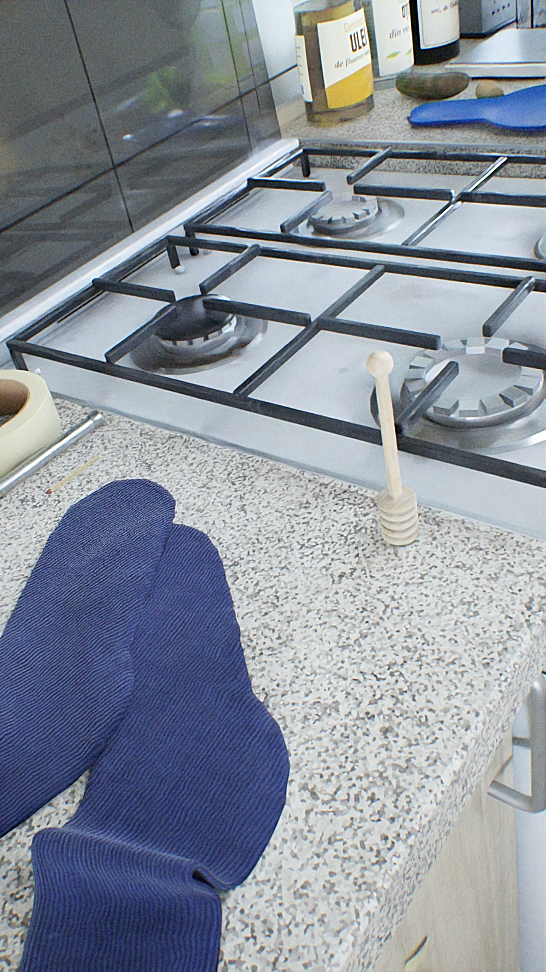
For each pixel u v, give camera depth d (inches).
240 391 23.57
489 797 21.73
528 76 40.85
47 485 22.23
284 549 18.61
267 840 13.35
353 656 15.98
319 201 32.86
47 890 13.24
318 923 12.34
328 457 22.71
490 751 15.15
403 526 17.61
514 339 25.46
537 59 40.33
